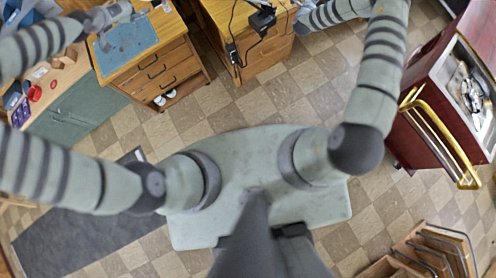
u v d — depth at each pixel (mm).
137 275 1456
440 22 1799
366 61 462
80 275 1439
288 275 323
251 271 126
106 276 1447
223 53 1651
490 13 881
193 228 617
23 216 1518
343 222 1514
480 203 1487
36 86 999
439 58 836
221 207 627
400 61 441
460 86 857
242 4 961
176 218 622
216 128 1641
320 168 507
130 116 1667
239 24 942
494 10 890
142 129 1648
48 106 1053
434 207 1507
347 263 1459
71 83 1050
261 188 629
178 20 976
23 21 779
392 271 1327
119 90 1089
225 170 645
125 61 944
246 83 1695
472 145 811
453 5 1585
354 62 1716
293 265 346
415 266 1308
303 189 627
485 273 1340
